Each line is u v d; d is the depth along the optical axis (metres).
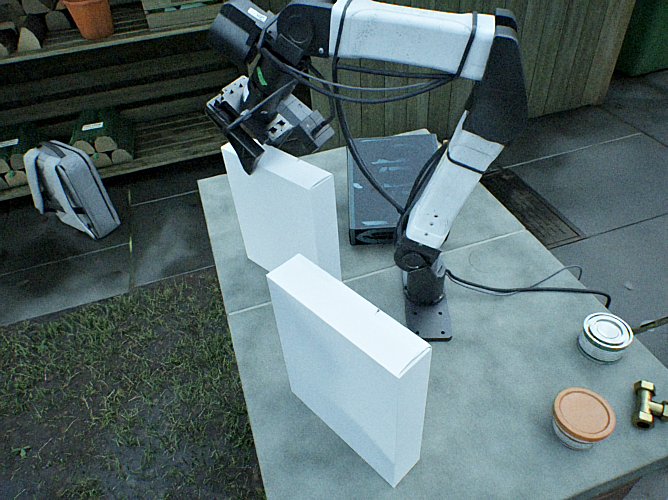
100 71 2.725
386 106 2.435
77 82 2.723
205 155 2.639
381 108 2.432
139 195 2.561
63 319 1.935
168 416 1.583
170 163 2.605
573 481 0.611
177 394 1.661
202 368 1.733
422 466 0.637
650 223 2.149
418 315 0.810
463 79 2.478
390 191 0.951
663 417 0.649
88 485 1.450
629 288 1.876
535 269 0.885
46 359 1.806
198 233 2.299
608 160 2.528
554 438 0.653
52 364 1.775
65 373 1.754
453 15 0.553
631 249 2.037
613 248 2.048
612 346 0.705
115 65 2.733
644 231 2.113
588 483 0.608
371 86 2.340
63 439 1.556
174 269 2.125
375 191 0.953
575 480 0.612
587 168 2.487
